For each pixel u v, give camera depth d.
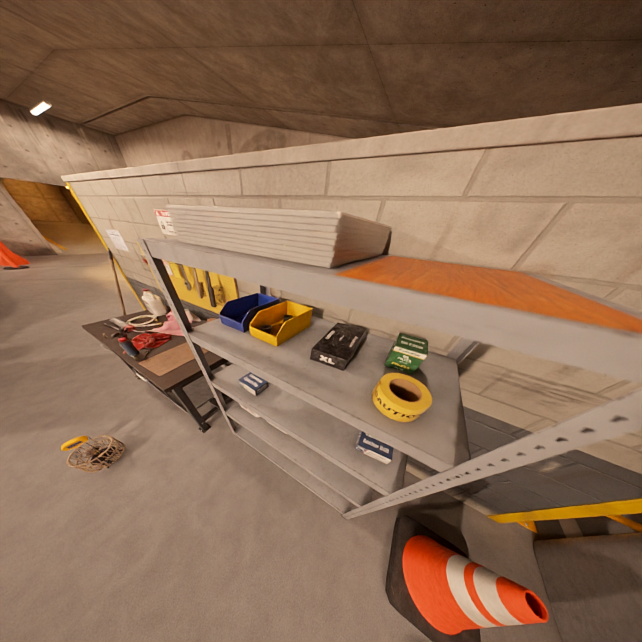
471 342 0.638
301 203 0.676
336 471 0.910
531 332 0.189
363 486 0.865
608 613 0.706
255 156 0.658
